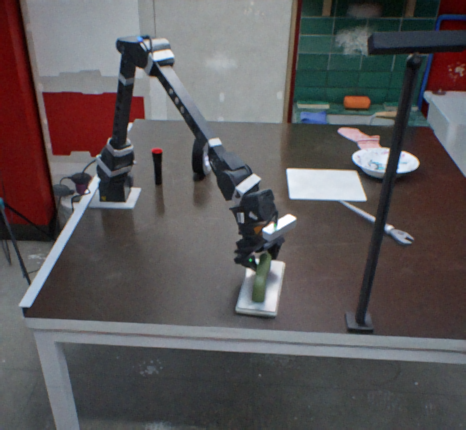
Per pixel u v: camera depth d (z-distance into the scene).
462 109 2.675
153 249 1.595
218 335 1.322
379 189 1.915
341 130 2.378
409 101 0.997
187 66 2.738
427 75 2.698
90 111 2.912
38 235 3.239
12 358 2.444
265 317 1.338
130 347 2.501
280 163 2.102
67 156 3.073
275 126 2.436
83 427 2.127
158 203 1.832
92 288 1.438
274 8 2.554
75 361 2.427
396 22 2.573
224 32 2.632
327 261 1.541
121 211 1.787
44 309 1.366
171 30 2.647
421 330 1.297
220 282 1.459
